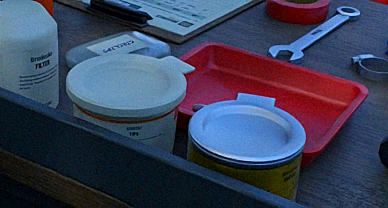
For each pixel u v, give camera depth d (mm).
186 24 1036
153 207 661
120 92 707
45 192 731
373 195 716
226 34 1030
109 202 688
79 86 695
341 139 804
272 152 627
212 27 1047
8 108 713
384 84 928
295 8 1069
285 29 1060
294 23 1079
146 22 1028
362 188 725
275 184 636
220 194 615
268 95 874
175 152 758
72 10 1066
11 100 708
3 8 769
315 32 1040
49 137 698
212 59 926
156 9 1076
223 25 1057
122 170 664
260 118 691
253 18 1088
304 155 719
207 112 679
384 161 750
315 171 746
